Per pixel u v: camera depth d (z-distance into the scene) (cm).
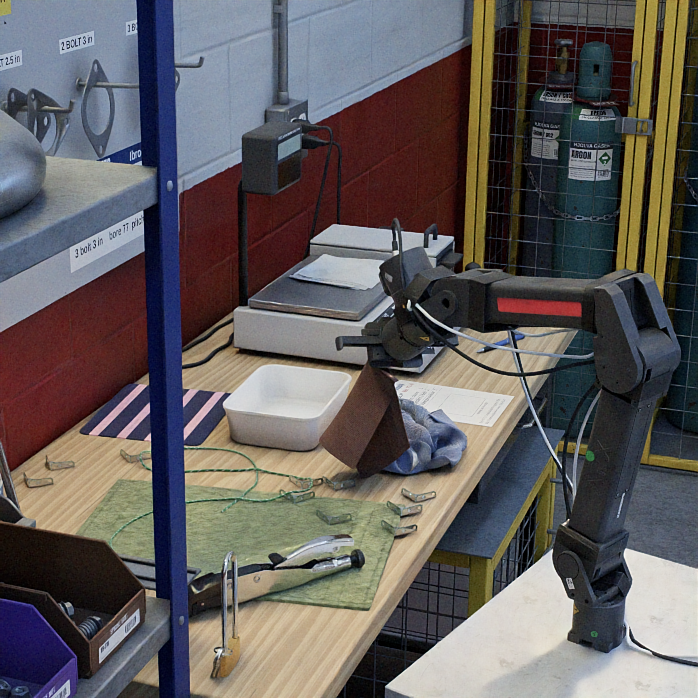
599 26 465.7
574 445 445.9
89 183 134.1
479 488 248.0
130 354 249.5
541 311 173.0
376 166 360.9
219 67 268.5
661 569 198.7
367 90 347.4
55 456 221.9
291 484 213.9
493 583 259.9
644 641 181.4
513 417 241.6
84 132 221.6
